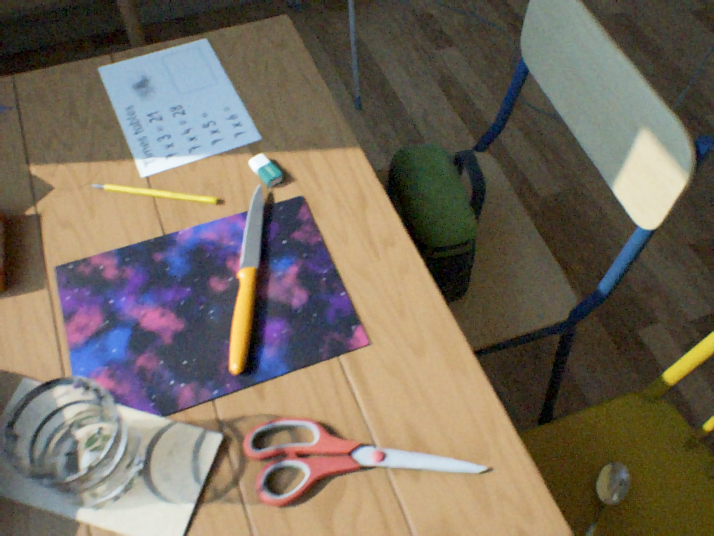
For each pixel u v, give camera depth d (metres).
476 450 0.605
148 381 0.636
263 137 0.821
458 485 0.587
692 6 2.216
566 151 1.846
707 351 0.840
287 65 0.896
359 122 1.900
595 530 0.861
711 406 1.433
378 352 0.659
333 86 1.983
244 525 0.566
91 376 0.638
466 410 0.626
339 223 0.748
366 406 0.627
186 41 0.921
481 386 0.640
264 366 0.646
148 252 0.719
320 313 0.680
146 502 0.572
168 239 0.729
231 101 0.854
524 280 1.074
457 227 0.930
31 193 0.767
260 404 0.627
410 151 1.004
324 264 0.713
